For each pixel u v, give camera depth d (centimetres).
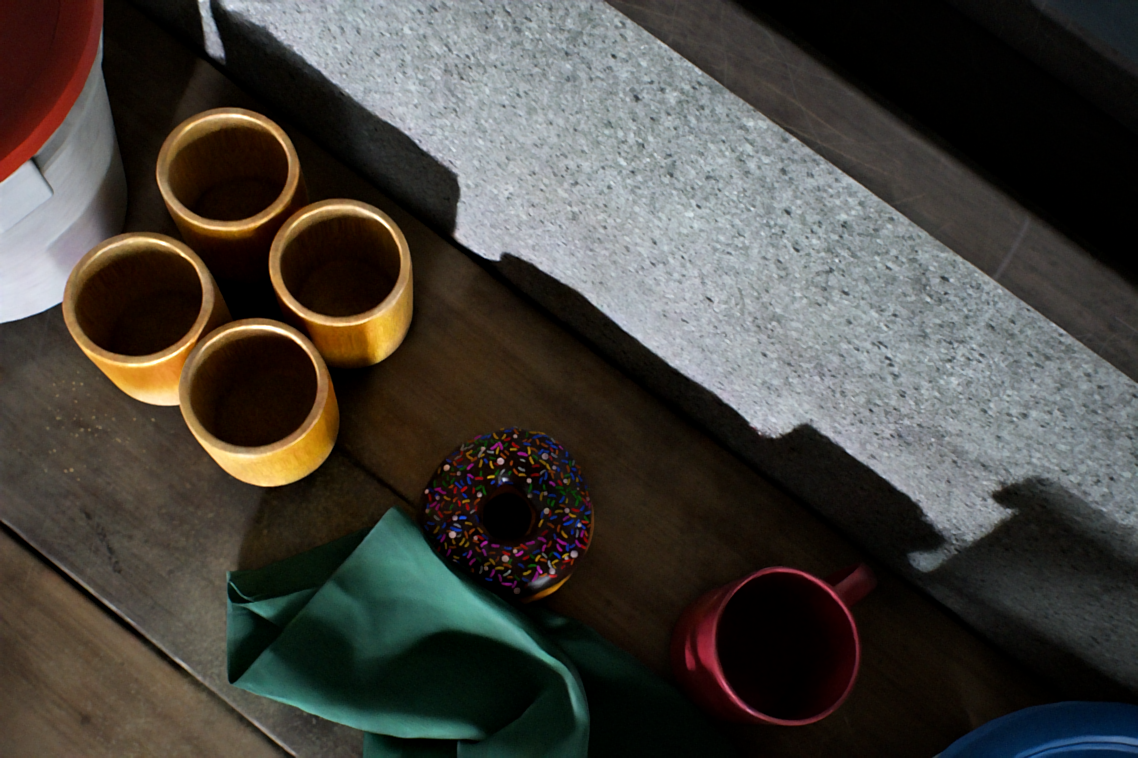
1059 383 40.9
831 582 62.1
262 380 62.4
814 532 65.5
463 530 57.6
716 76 28.7
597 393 66.3
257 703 58.3
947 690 63.7
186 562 59.9
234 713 58.3
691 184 46.0
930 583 64.4
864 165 27.8
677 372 63.1
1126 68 26.5
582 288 62.1
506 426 64.9
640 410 66.4
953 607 65.1
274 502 61.6
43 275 58.5
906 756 62.3
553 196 55.1
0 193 45.9
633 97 43.6
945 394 46.6
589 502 60.4
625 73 42.6
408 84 55.3
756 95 28.3
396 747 57.6
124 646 58.3
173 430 62.0
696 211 47.5
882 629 64.3
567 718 55.1
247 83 69.7
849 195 39.9
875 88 26.2
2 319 62.0
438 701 56.9
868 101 26.0
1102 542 48.2
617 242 54.7
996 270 27.9
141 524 60.2
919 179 27.0
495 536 62.8
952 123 27.5
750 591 62.7
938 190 26.8
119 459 61.1
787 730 61.8
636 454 65.5
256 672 56.7
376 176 68.5
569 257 59.8
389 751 57.5
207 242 58.9
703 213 47.3
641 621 62.5
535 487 59.7
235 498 61.4
